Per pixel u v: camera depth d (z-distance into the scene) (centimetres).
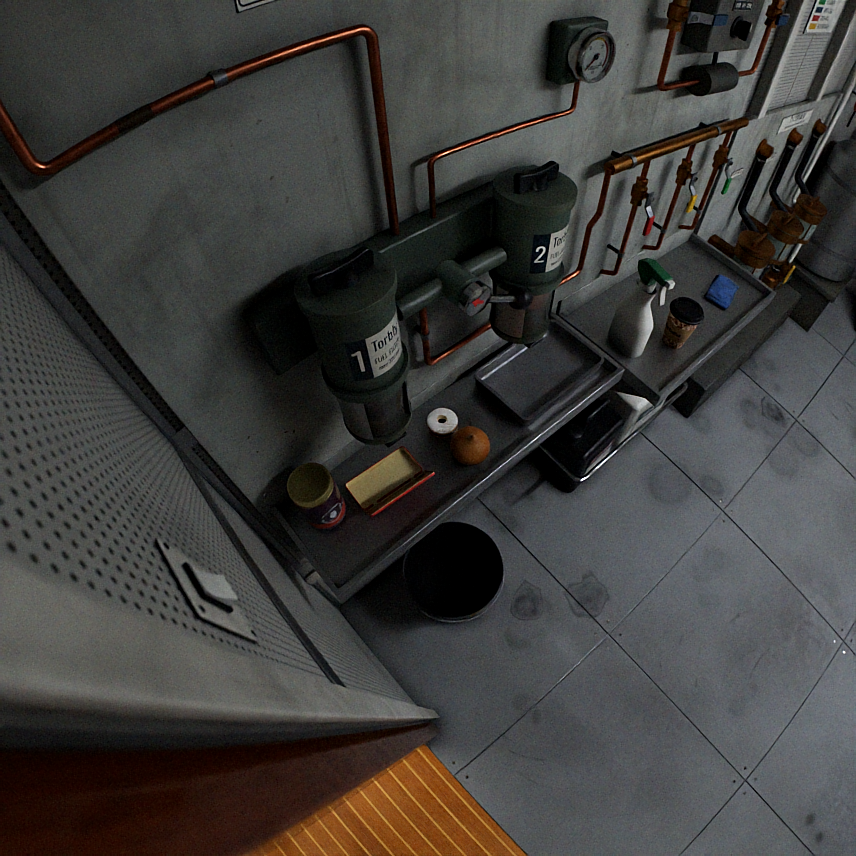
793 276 197.6
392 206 54.7
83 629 8.6
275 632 43.8
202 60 29.2
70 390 28.9
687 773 138.9
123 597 18.5
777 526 170.8
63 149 27.2
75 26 20.6
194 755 13.8
